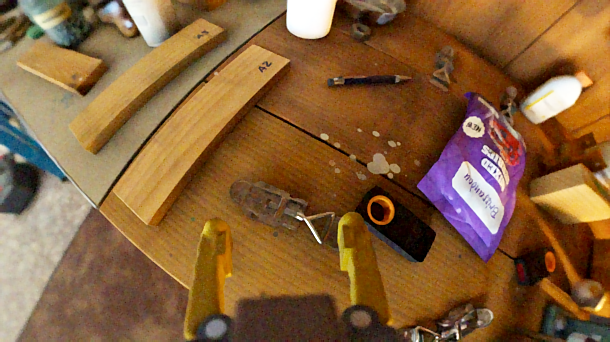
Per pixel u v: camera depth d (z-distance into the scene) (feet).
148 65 0.771
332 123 0.831
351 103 0.876
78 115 0.658
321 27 0.926
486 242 0.691
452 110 0.953
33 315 2.365
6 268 2.514
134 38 0.904
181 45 0.824
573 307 0.679
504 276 0.704
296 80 0.885
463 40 1.216
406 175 0.797
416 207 0.759
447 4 1.073
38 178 3.228
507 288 0.687
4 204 2.545
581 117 1.022
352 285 0.369
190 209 0.667
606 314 0.678
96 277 2.871
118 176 0.673
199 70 0.856
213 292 0.320
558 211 0.783
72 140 0.682
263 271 0.635
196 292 0.314
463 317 0.596
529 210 0.828
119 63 0.837
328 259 0.669
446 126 0.910
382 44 1.050
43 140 0.661
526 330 0.581
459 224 0.719
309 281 0.640
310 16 0.852
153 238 0.619
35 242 2.820
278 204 0.663
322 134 0.808
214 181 0.708
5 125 1.936
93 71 0.745
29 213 2.965
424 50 1.094
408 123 0.881
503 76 1.172
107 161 0.677
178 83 0.824
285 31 0.995
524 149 0.781
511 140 0.776
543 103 0.915
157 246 0.613
